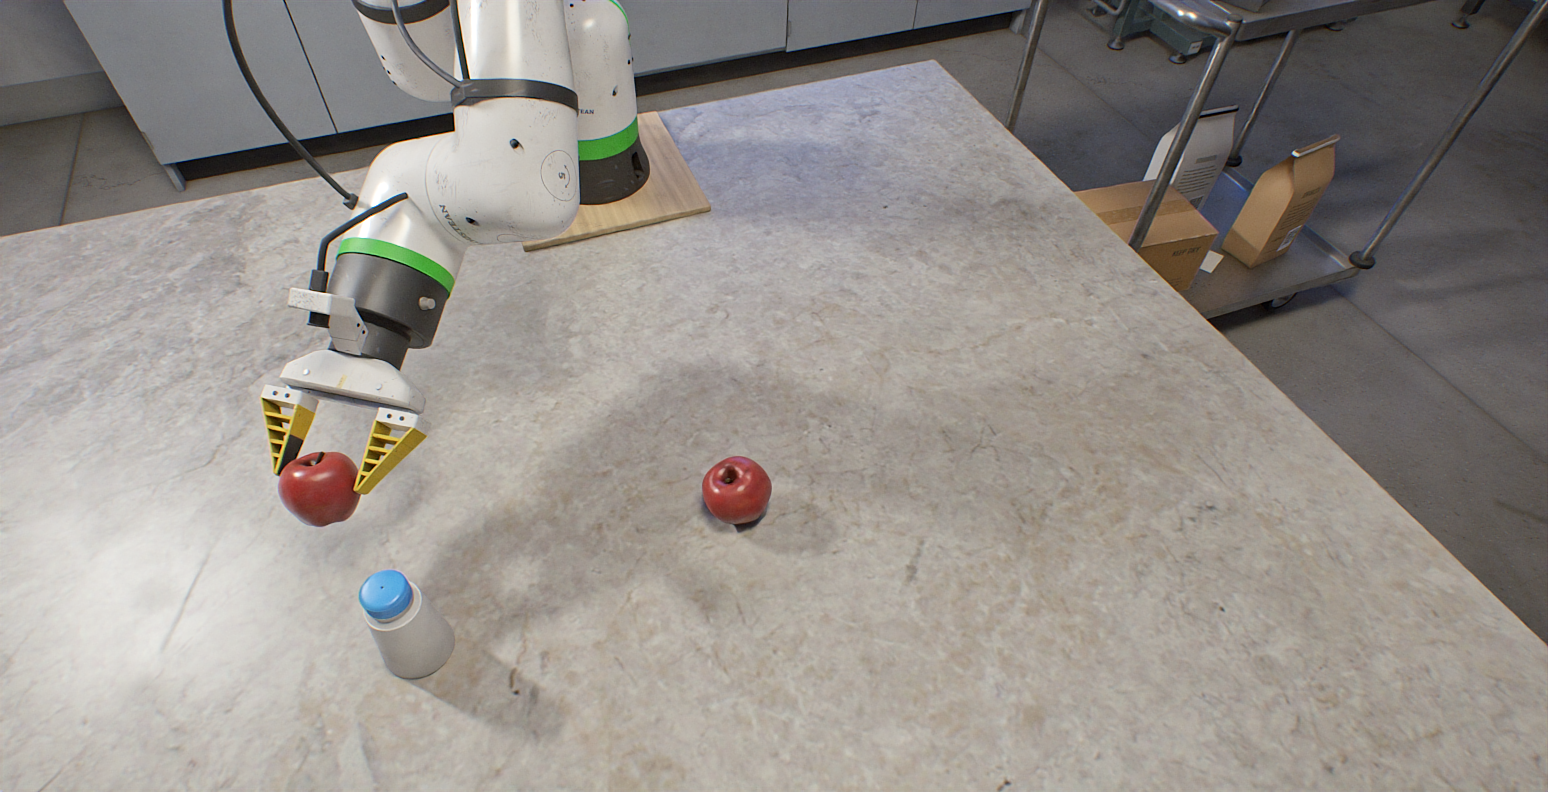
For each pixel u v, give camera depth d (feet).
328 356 2.501
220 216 3.876
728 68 9.568
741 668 2.511
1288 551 2.784
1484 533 5.846
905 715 2.425
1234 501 2.909
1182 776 2.323
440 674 2.492
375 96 8.182
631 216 3.843
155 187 8.278
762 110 4.494
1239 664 2.532
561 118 2.407
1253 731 2.404
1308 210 6.645
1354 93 9.598
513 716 2.414
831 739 2.380
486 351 3.340
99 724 2.391
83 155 8.617
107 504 2.865
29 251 3.707
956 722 2.413
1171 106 9.388
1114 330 3.444
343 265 2.507
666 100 9.385
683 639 2.569
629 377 3.257
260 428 3.081
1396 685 2.494
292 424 2.481
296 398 2.495
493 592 2.665
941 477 2.965
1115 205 6.522
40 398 3.165
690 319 3.465
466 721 2.404
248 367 3.274
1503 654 2.559
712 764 2.334
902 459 3.014
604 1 3.423
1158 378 3.275
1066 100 9.452
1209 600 2.667
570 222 2.489
